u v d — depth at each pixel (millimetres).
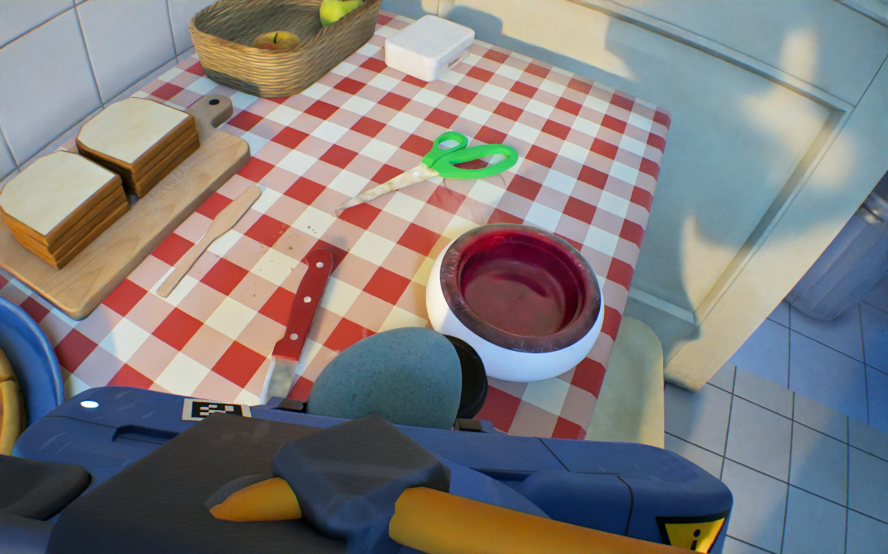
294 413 176
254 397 443
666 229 1097
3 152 564
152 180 549
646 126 782
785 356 1510
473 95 769
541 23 921
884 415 1406
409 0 988
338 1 781
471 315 444
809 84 774
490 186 646
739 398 1398
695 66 854
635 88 928
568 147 718
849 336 1596
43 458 109
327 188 610
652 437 794
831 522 1178
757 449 1301
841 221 896
